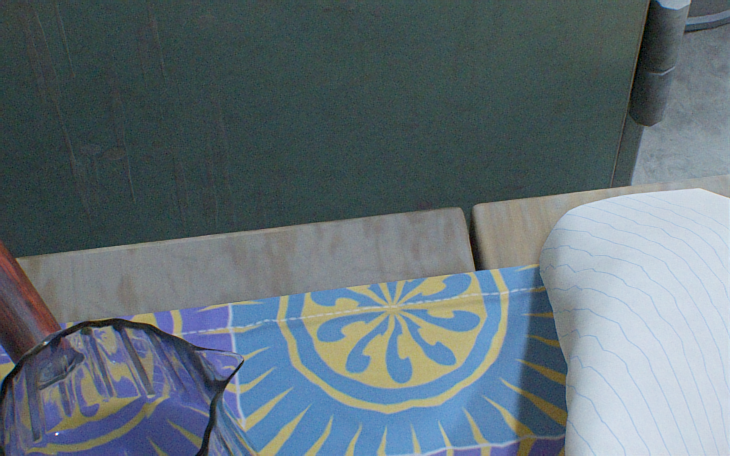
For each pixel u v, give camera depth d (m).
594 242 0.503
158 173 0.623
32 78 0.566
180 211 0.646
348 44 0.575
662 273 0.464
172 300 0.536
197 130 0.604
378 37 0.574
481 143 0.636
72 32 0.549
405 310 0.534
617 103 0.627
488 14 0.572
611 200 0.544
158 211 0.644
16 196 0.622
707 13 1.663
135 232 0.654
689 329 0.441
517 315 0.534
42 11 0.539
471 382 0.521
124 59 0.565
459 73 0.598
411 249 0.547
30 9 0.537
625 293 0.451
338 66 0.584
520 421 0.515
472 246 0.563
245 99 0.593
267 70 0.581
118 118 0.591
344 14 0.561
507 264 0.544
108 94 0.579
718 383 0.433
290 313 0.533
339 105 0.603
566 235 0.520
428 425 0.514
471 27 0.577
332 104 0.602
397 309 0.535
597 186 0.673
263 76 0.583
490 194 0.667
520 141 0.639
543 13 0.576
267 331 0.530
